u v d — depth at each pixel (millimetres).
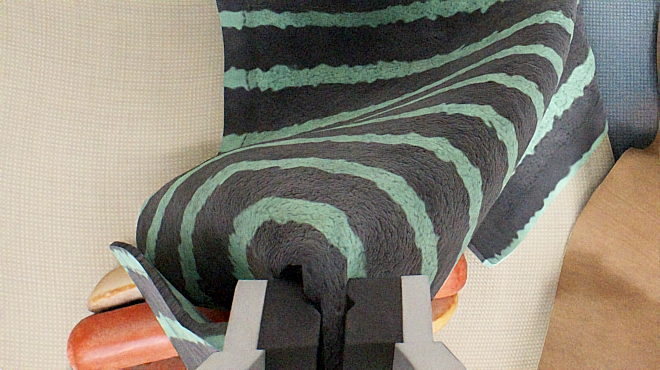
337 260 147
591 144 341
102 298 268
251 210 165
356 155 192
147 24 311
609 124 348
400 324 140
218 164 210
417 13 320
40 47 302
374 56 320
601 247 338
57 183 298
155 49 311
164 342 267
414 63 317
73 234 297
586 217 335
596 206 330
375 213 166
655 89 355
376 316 141
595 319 324
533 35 286
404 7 317
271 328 135
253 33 312
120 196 302
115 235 300
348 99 310
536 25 294
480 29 317
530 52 274
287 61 317
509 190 331
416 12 320
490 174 216
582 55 339
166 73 311
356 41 320
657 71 353
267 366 133
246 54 314
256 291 141
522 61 267
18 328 290
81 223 298
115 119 305
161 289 184
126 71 308
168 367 275
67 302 294
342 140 209
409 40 321
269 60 316
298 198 162
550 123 337
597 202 328
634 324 330
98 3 308
